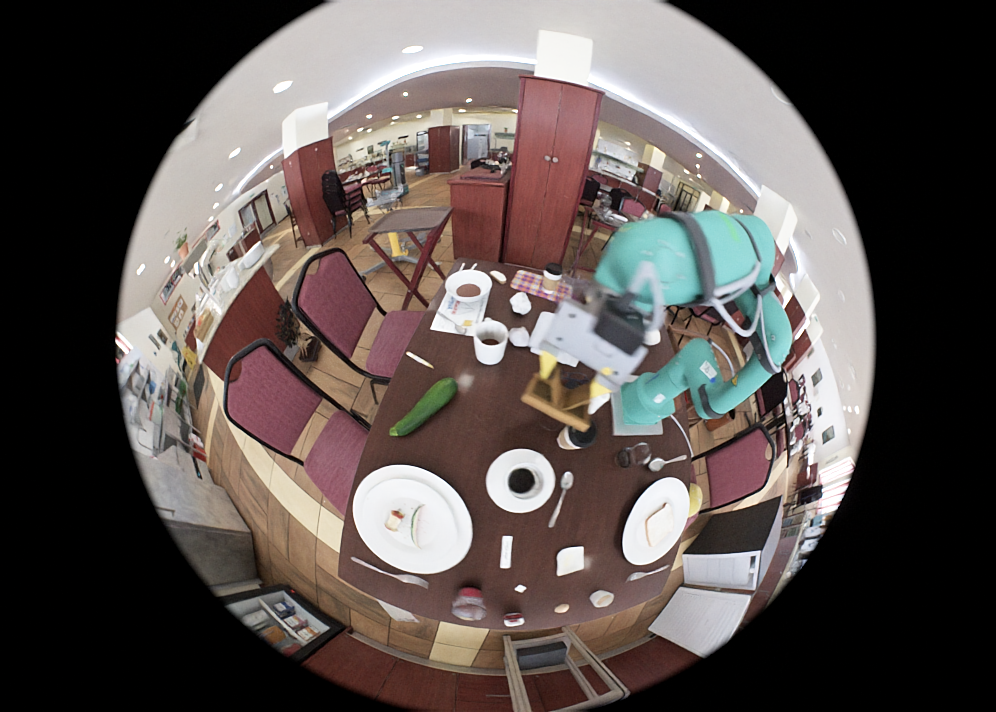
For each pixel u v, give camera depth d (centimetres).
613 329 13.7
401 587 18.3
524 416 48.1
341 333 72.8
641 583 15.1
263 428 36.9
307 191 162.3
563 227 162.6
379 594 14.4
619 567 22.0
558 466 41.0
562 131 93.8
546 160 116.2
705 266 9.1
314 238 232.2
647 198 467.7
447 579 22.5
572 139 97.4
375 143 584.0
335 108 102.5
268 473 63.8
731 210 349.9
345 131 277.9
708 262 9.0
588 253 248.0
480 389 51.6
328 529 59.4
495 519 33.4
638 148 486.4
